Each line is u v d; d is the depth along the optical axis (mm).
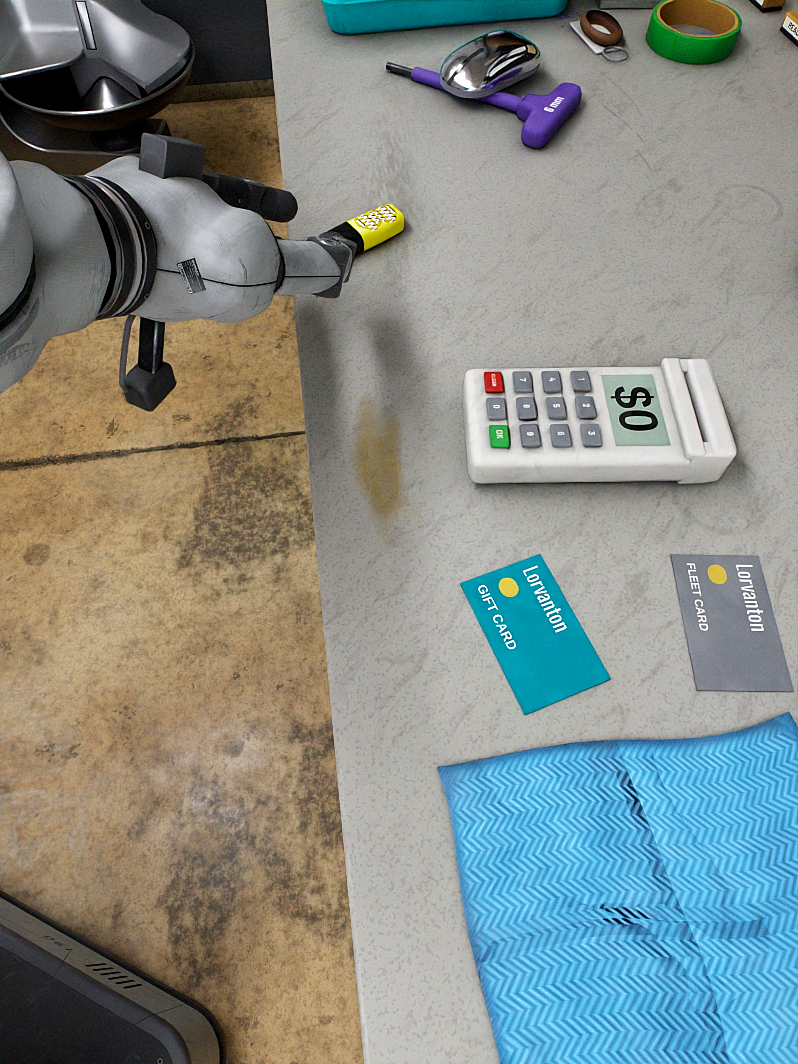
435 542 434
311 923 1121
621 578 423
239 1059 1033
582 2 772
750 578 421
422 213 591
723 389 496
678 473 442
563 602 414
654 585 420
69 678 1319
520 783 362
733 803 358
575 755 369
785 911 333
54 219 264
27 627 1370
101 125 1566
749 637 403
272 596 1404
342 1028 1052
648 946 327
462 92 649
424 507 447
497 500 450
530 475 441
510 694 387
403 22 729
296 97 678
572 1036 310
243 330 1765
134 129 1748
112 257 294
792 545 434
